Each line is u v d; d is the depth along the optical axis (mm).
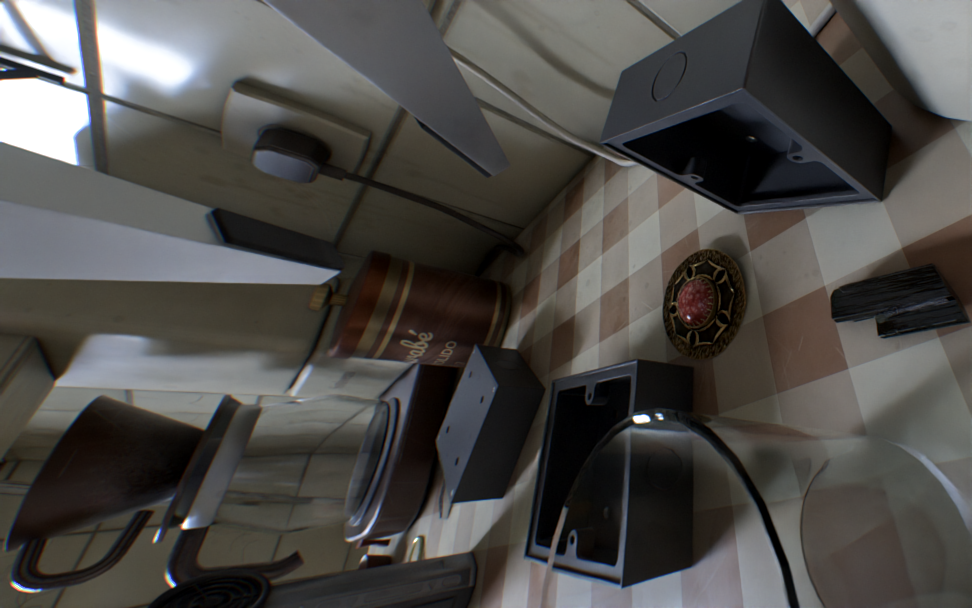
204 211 106
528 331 383
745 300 209
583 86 344
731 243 231
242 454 365
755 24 123
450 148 126
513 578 275
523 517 290
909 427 141
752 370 194
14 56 266
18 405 327
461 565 308
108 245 88
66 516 308
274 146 314
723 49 131
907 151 174
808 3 251
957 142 161
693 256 238
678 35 321
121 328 329
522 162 402
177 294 356
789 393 177
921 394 142
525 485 302
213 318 364
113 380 390
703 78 134
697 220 259
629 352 265
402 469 409
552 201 447
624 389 252
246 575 248
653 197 304
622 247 313
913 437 139
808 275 189
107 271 92
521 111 355
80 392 666
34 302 306
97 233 85
